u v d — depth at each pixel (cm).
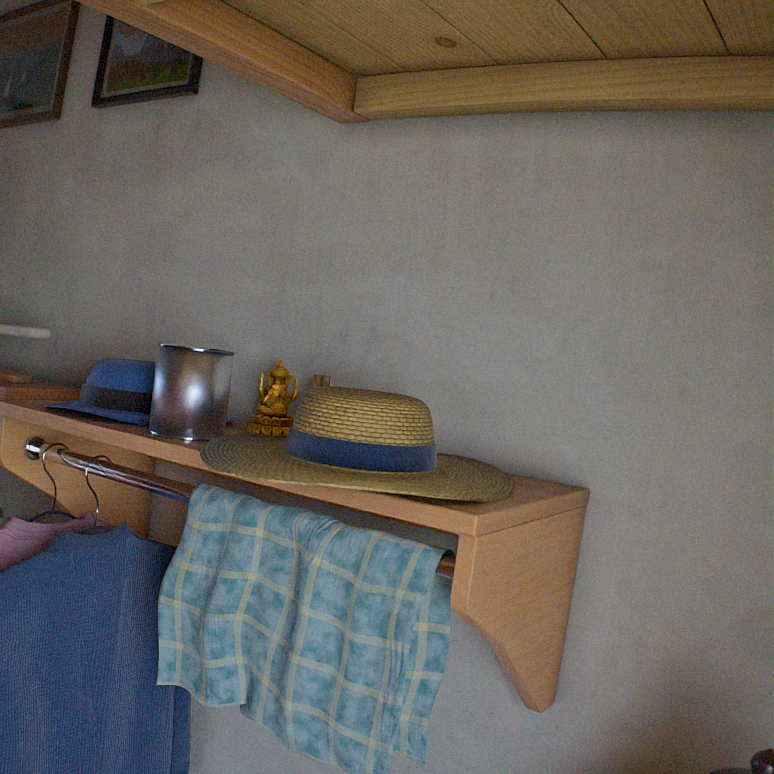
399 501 83.3
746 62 91.6
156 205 153.4
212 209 145.3
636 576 103.5
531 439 111.9
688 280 100.7
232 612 101.7
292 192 135.4
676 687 100.0
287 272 135.5
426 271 121.4
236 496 103.3
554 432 110.1
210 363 106.3
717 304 98.7
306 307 133.2
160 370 106.9
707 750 97.3
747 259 96.7
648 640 102.2
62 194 169.9
